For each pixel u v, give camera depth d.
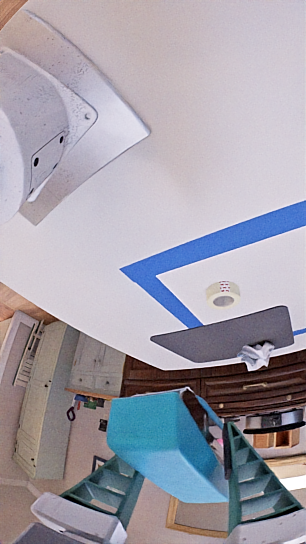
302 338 0.468
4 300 2.280
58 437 1.563
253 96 0.109
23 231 0.263
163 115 0.138
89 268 0.317
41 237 0.270
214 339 0.484
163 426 0.050
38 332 2.441
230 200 0.196
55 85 0.103
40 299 0.432
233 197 0.193
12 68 0.070
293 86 0.089
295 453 0.699
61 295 0.401
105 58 0.098
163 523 0.745
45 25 0.057
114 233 0.253
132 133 0.144
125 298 0.377
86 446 1.523
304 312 0.355
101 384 1.428
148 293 0.353
